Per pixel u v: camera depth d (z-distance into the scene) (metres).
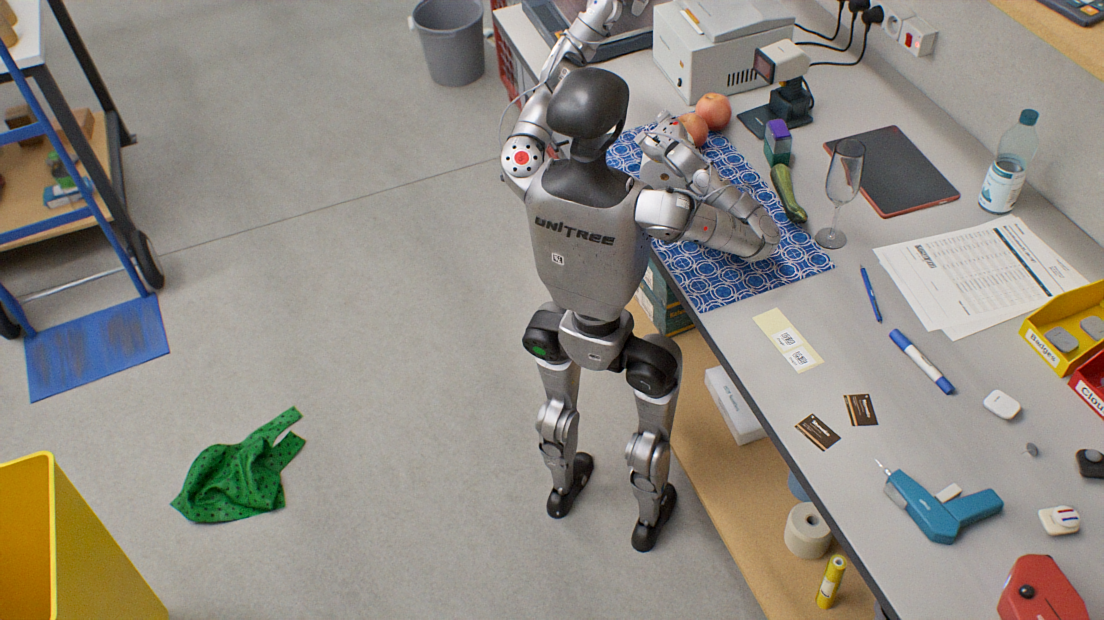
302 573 2.331
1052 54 1.663
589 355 1.817
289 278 3.039
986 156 1.874
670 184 1.823
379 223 3.192
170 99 3.772
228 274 3.068
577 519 2.385
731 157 1.918
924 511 1.325
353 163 3.422
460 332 2.837
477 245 3.090
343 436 2.604
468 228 3.148
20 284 3.096
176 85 3.838
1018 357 1.532
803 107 1.955
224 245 3.165
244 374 2.777
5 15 2.665
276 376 2.764
